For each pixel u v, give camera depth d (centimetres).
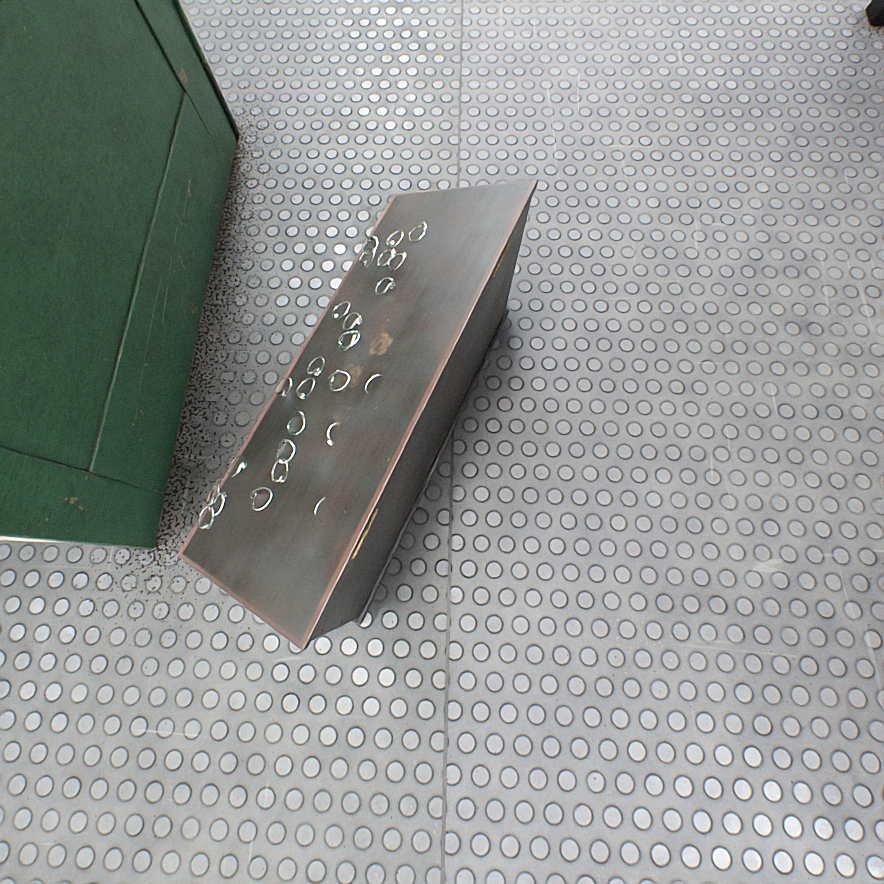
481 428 58.9
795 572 53.0
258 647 52.1
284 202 70.1
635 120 73.0
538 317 63.3
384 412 37.4
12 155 36.6
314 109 75.4
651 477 56.5
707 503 55.5
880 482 55.7
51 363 40.7
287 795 47.9
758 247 65.6
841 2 79.4
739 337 61.7
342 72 77.6
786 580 52.7
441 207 46.6
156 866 46.5
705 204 68.0
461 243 42.7
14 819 47.9
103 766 49.1
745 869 45.2
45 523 40.1
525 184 42.3
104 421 46.7
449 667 51.0
